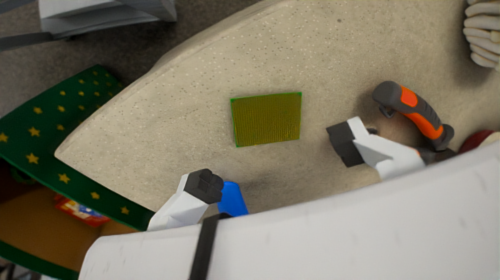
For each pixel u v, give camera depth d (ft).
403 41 0.444
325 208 0.202
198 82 0.421
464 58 0.505
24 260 1.608
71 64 2.531
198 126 0.477
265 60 0.421
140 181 0.530
